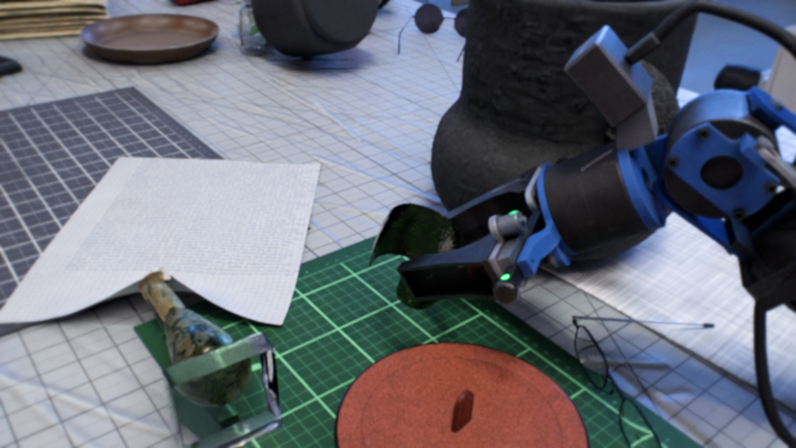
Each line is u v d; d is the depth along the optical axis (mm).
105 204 645
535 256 374
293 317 514
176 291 539
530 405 366
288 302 528
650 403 455
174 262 567
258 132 810
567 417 360
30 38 1093
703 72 4153
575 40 476
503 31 502
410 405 363
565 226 388
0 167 702
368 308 527
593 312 538
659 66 496
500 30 504
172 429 420
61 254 571
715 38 4841
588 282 569
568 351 497
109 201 650
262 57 1055
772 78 2322
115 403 436
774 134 344
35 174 692
